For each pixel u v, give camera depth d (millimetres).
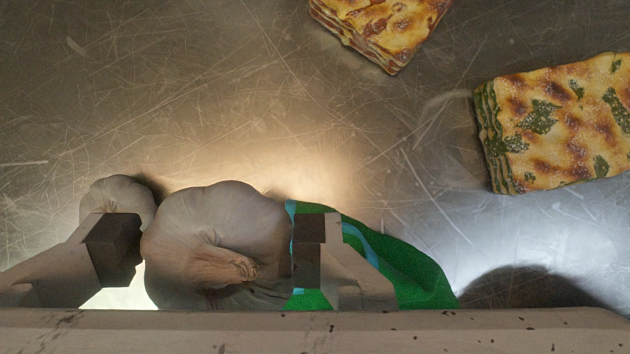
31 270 99
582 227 300
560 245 298
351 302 90
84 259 111
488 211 298
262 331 74
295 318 77
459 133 301
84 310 79
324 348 71
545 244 298
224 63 298
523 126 264
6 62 293
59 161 290
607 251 299
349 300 90
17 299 90
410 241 295
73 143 291
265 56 300
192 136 294
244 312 79
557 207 300
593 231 300
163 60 297
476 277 295
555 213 300
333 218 120
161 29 298
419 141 300
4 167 288
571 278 297
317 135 297
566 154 264
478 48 305
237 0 301
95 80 294
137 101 295
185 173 293
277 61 300
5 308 80
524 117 263
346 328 74
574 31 309
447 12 306
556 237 299
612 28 310
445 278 286
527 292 295
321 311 79
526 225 298
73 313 78
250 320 77
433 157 299
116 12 298
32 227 287
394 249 277
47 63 294
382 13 266
